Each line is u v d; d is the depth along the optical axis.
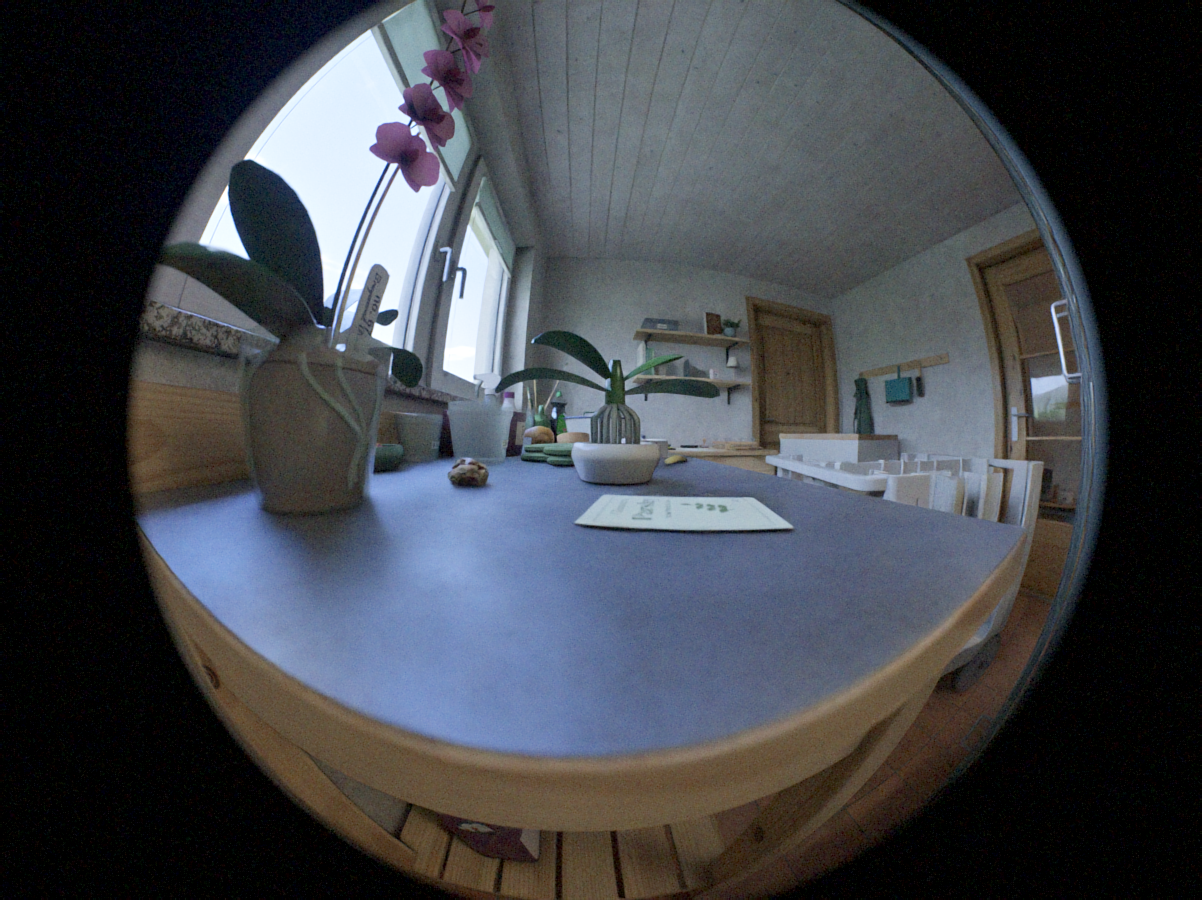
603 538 0.136
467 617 0.064
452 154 0.567
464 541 0.119
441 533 0.124
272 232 0.064
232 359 0.121
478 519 0.154
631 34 0.404
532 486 0.268
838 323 2.241
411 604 0.063
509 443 0.581
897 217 0.987
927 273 1.176
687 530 0.148
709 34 0.368
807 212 1.253
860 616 0.055
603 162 1.099
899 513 0.134
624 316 2.063
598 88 0.659
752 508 0.175
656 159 1.068
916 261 1.242
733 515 0.158
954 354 1.093
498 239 1.157
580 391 2.028
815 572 0.086
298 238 0.077
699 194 1.300
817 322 2.332
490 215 0.995
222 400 0.107
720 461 1.633
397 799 0.151
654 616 0.071
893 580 0.066
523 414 0.620
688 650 0.056
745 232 1.589
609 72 0.581
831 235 1.393
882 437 1.450
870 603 0.059
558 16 0.313
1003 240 0.489
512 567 0.099
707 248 1.842
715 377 1.977
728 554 0.113
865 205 1.018
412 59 0.206
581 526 0.154
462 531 0.131
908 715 0.063
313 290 0.106
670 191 1.301
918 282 1.278
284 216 0.061
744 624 0.064
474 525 0.143
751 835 0.094
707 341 2.010
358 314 0.133
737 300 2.161
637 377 1.862
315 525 0.098
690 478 0.333
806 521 0.147
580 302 2.031
